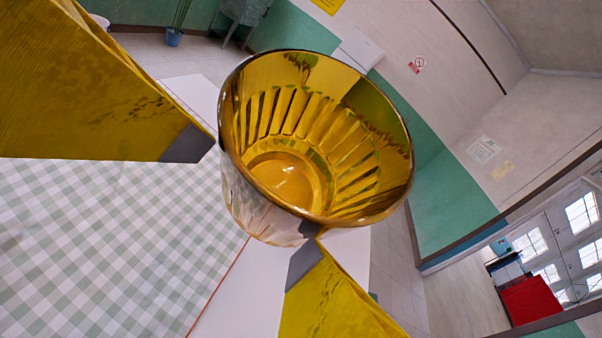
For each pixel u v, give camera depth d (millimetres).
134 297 179
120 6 1265
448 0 2122
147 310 180
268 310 282
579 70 1322
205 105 510
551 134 1446
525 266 10059
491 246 9950
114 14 1269
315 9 2735
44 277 123
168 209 285
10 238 115
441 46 2484
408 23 2477
